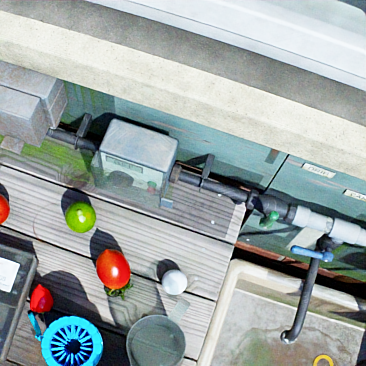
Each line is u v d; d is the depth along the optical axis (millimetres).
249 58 755
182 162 988
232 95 732
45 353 772
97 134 1056
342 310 1374
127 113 878
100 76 752
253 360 1448
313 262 1013
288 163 856
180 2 689
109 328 901
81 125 915
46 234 948
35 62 773
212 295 935
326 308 1407
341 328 1498
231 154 893
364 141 725
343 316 1433
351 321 1461
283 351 1463
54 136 912
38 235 946
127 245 953
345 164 756
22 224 950
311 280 1000
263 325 1485
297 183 912
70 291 917
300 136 727
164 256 952
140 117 876
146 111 851
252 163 898
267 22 671
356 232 883
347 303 1325
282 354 1460
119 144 835
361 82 736
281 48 710
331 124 729
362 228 897
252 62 753
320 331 1490
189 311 922
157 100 765
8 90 794
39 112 814
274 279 1331
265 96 735
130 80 737
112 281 876
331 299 1328
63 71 772
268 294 1461
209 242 968
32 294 878
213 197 998
